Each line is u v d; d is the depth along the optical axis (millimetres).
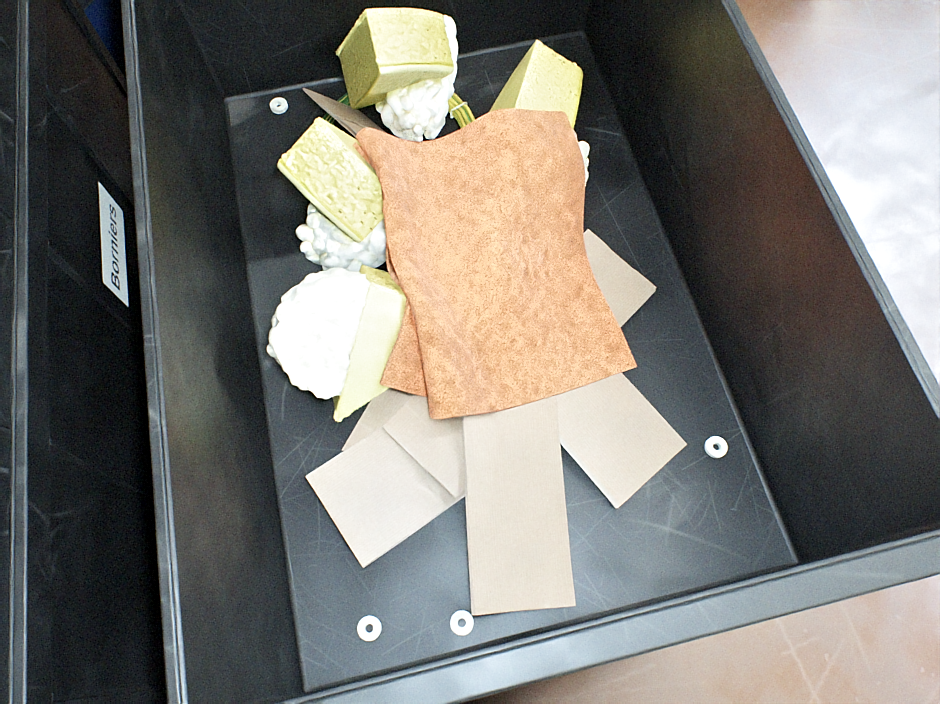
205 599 359
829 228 411
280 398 592
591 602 528
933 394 362
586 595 530
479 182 560
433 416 512
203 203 539
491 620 524
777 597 324
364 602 529
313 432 581
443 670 313
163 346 381
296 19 652
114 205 561
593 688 907
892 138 1240
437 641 518
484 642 518
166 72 517
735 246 526
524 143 560
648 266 638
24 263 396
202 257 501
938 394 362
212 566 380
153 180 429
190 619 334
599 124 701
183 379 401
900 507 403
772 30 1341
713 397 590
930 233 1165
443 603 528
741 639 928
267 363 605
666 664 917
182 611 327
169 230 438
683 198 597
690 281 621
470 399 517
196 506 376
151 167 430
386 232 526
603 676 912
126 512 462
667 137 601
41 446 368
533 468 541
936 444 363
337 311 514
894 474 402
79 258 477
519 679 312
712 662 917
